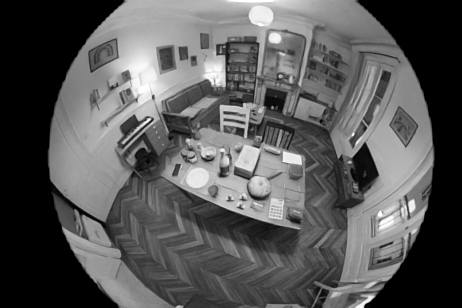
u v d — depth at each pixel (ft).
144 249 2.899
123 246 2.500
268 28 5.334
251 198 2.784
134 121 4.749
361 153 4.038
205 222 4.363
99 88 1.818
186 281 2.424
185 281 2.415
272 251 3.611
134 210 4.048
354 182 4.042
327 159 7.107
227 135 4.324
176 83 7.107
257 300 2.035
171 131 8.424
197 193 2.786
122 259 1.942
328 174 6.225
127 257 2.190
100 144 2.932
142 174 5.584
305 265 2.980
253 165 2.969
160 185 5.290
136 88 4.179
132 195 4.570
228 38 6.969
